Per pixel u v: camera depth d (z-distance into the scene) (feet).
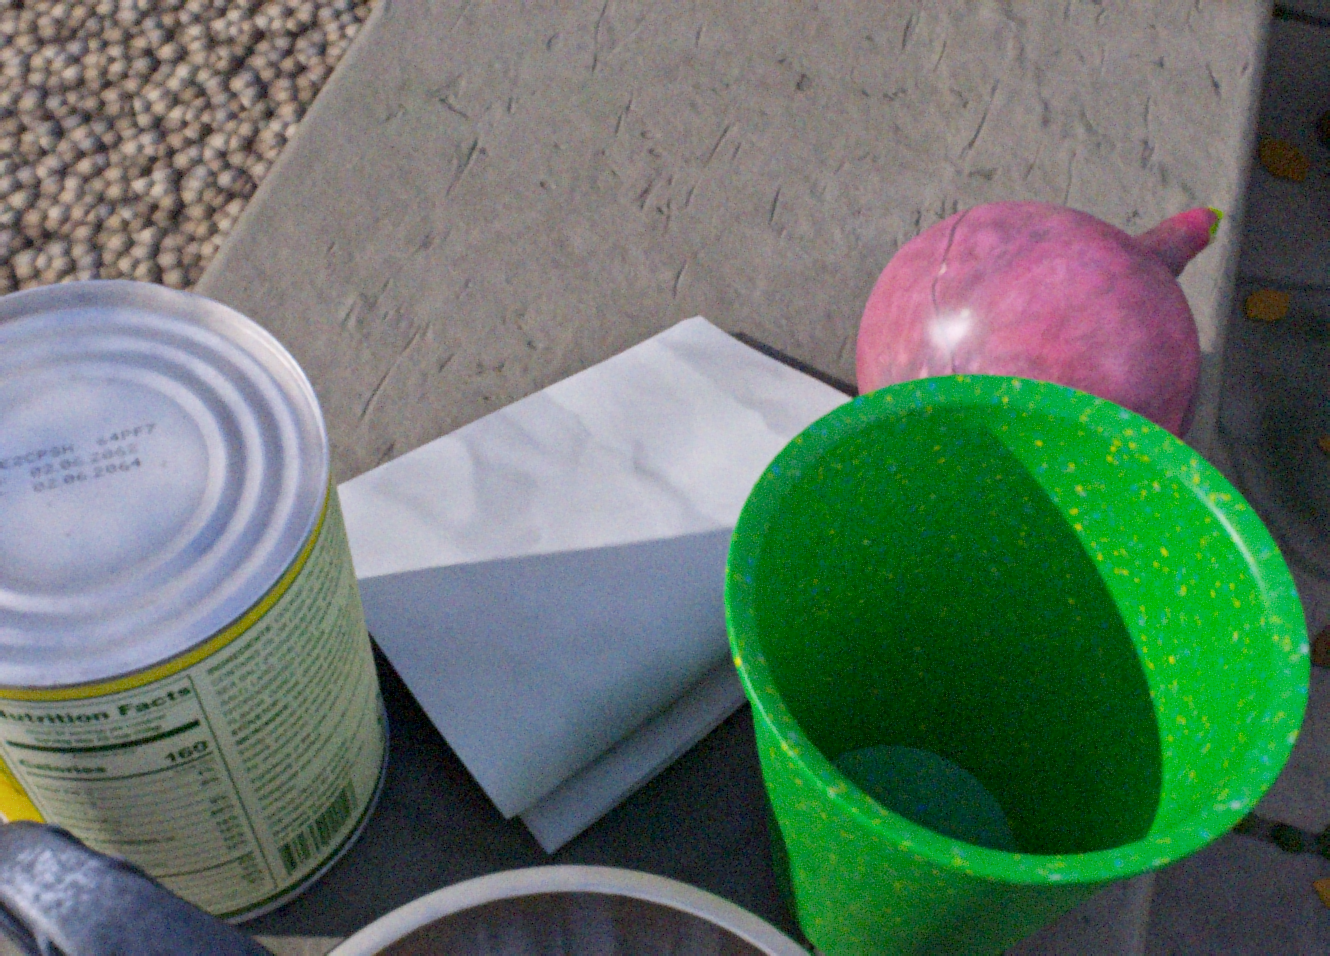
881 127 1.455
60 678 0.738
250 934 1.010
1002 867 0.689
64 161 3.452
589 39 1.504
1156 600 0.863
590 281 1.333
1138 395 1.046
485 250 1.347
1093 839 0.915
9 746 0.789
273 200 1.368
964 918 0.796
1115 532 0.868
